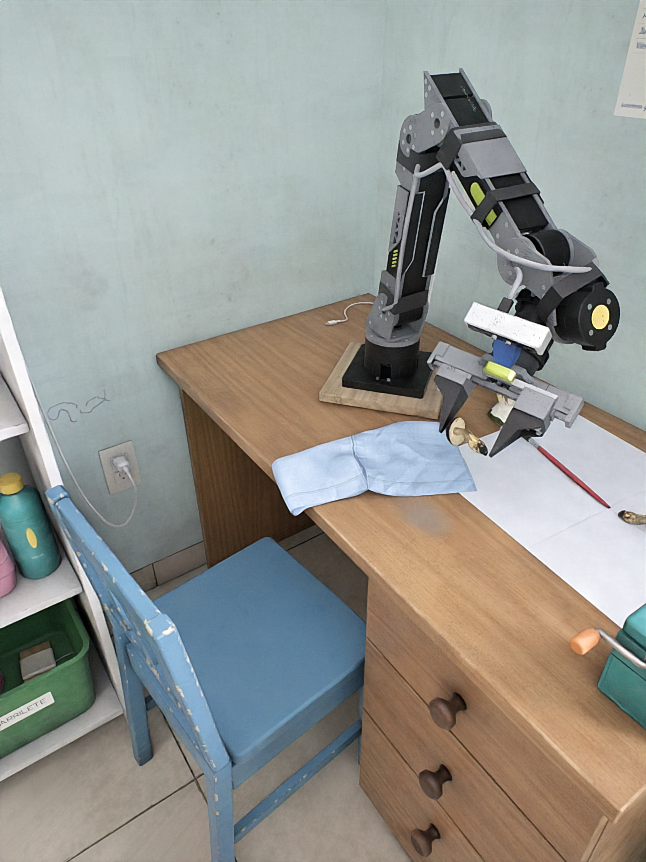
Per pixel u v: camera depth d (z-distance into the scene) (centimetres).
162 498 143.4
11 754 114.8
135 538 144.5
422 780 79.1
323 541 167.3
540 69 96.9
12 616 99.8
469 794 77.4
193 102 107.1
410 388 104.6
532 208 74.7
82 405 121.6
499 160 75.9
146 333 122.0
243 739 85.7
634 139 88.7
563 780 60.5
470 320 69.9
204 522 148.4
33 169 98.4
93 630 120.1
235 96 110.6
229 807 88.6
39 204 101.2
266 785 115.8
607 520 82.3
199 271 122.2
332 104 121.6
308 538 168.3
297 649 97.3
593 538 79.6
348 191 132.9
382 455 93.6
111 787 116.1
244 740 85.6
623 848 75.8
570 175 98.4
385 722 91.8
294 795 114.3
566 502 85.3
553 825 64.5
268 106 114.7
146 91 102.3
